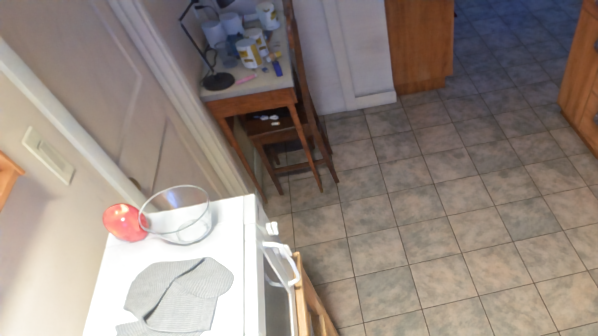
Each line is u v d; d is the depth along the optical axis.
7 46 0.811
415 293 2.119
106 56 1.349
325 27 2.573
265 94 1.968
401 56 2.916
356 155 2.782
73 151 0.950
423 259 2.243
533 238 2.289
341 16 2.546
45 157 0.853
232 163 2.120
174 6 1.863
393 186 2.589
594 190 2.480
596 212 2.377
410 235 2.347
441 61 3.018
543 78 3.209
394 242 2.323
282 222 2.457
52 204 0.847
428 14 2.723
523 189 2.515
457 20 3.846
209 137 1.933
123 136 1.325
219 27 2.086
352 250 2.305
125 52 1.464
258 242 0.883
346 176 2.665
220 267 0.819
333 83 2.888
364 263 2.248
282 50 2.107
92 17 1.322
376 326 2.019
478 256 2.236
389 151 2.789
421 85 3.141
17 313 0.708
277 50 2.109
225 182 2.154
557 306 2.032
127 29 1.494
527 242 2.275
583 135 2.630
